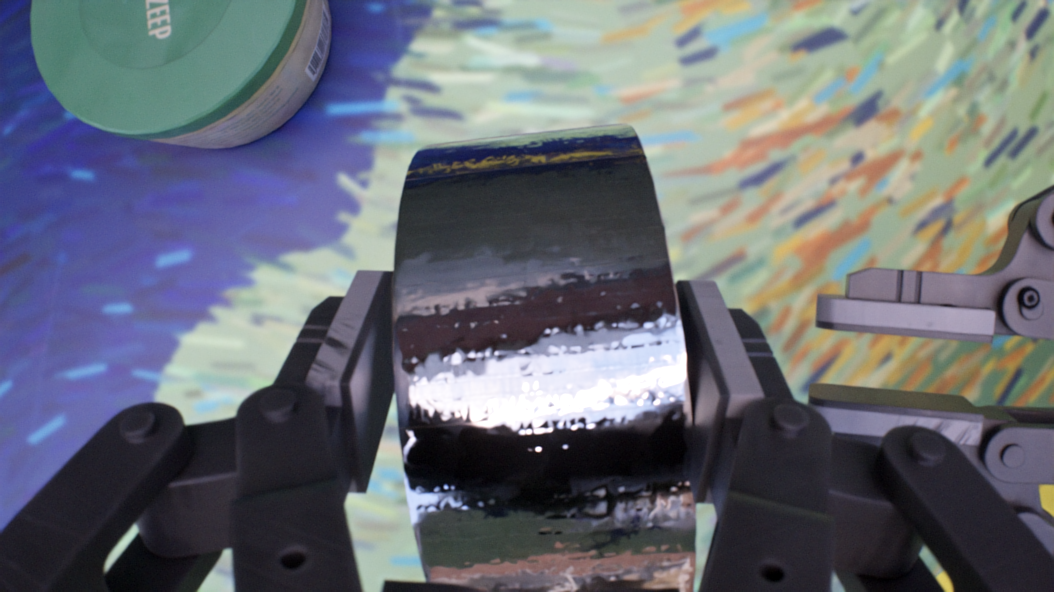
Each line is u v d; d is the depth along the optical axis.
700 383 0.108
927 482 0.079
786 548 0.065
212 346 0.320
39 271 0.315
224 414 0.322
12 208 0.313
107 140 0.314
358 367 0.101
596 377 0.112
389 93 0.318
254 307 0.320
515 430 0.113
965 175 0.330
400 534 0.327
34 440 0.318
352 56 0.317
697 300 0.119
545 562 0.117
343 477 0.099
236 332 0.320
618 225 0.122
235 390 0.321
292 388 0.093
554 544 0.115
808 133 0.326
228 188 0.317
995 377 0.335
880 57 0.326
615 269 0.117
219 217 0.318
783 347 0.330
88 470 0.077
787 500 0.077
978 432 0.127
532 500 0.113
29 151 0.312
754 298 0.328
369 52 0.317
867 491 0.085
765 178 0.326
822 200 0.327
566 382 0.113
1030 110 0.330
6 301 0.315
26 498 0.319
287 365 0.106
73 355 0.318
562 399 0.112
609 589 0.069
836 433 0.143
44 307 0.316
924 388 0.333
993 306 0.129
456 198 0.130
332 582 0.061
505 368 0.114
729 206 0.326
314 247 0.320
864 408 0.137
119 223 0.316
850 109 0.326
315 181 0.319
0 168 0.312
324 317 0.119
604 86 0.322
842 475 0.088
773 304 0.329
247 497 0.070
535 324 0.115
